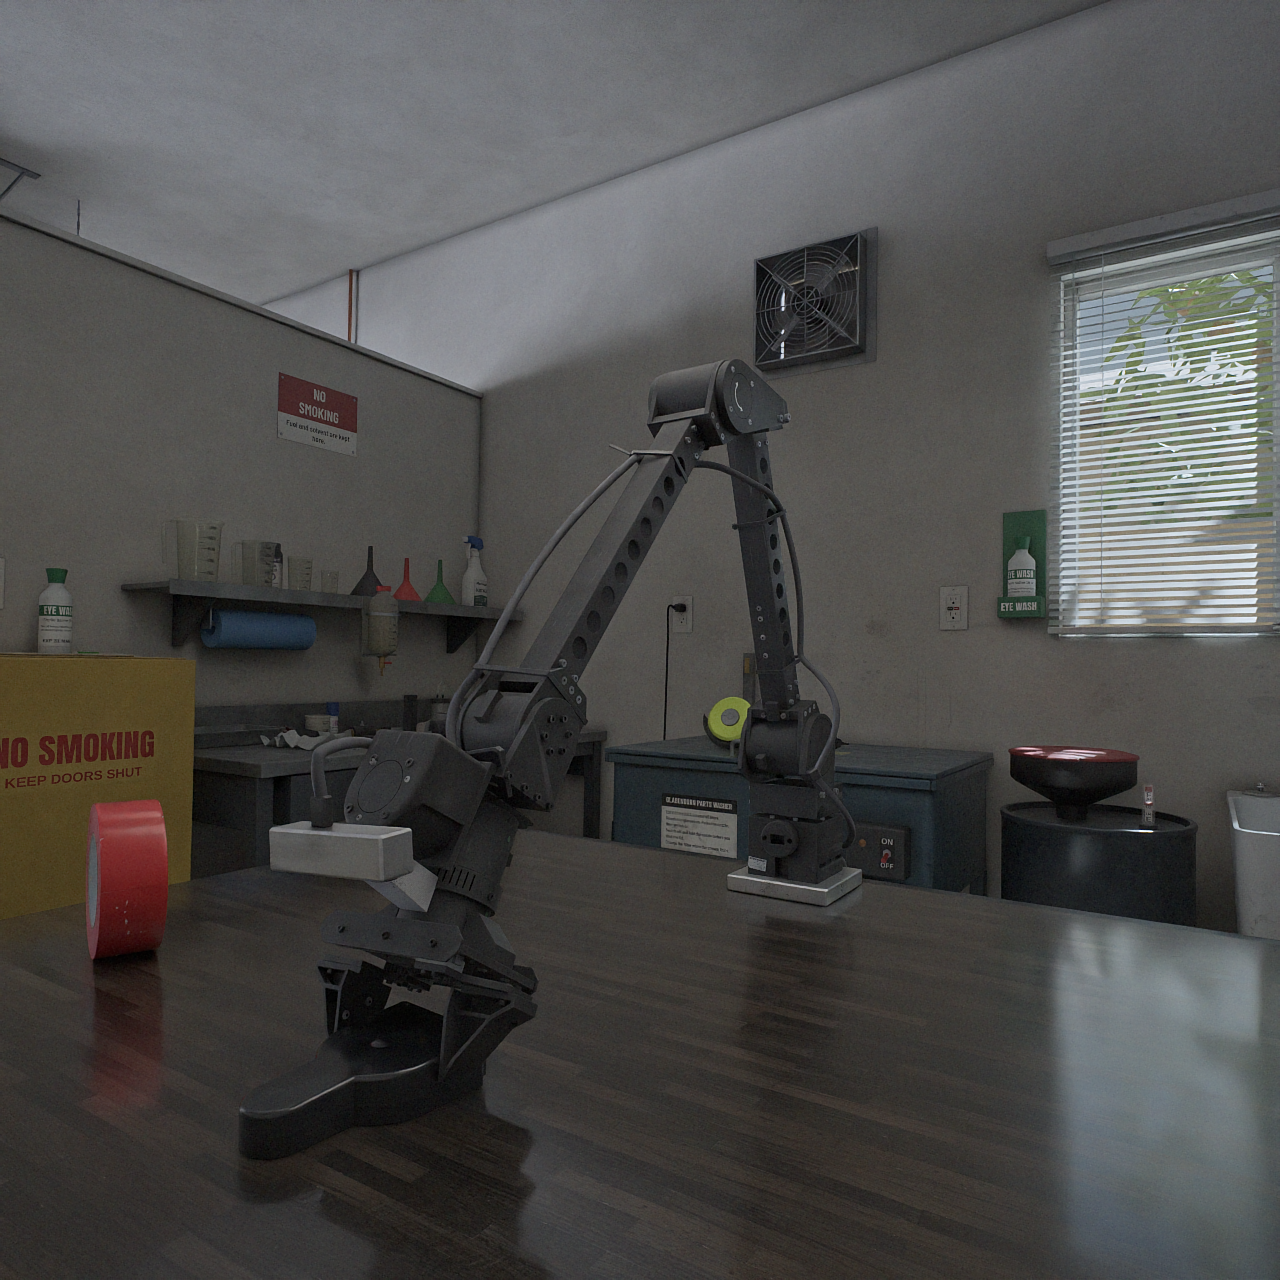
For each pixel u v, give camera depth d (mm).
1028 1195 424
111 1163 439
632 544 754
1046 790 1856
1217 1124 493
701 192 2728
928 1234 394
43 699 1565
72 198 3090
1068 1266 374
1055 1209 413
